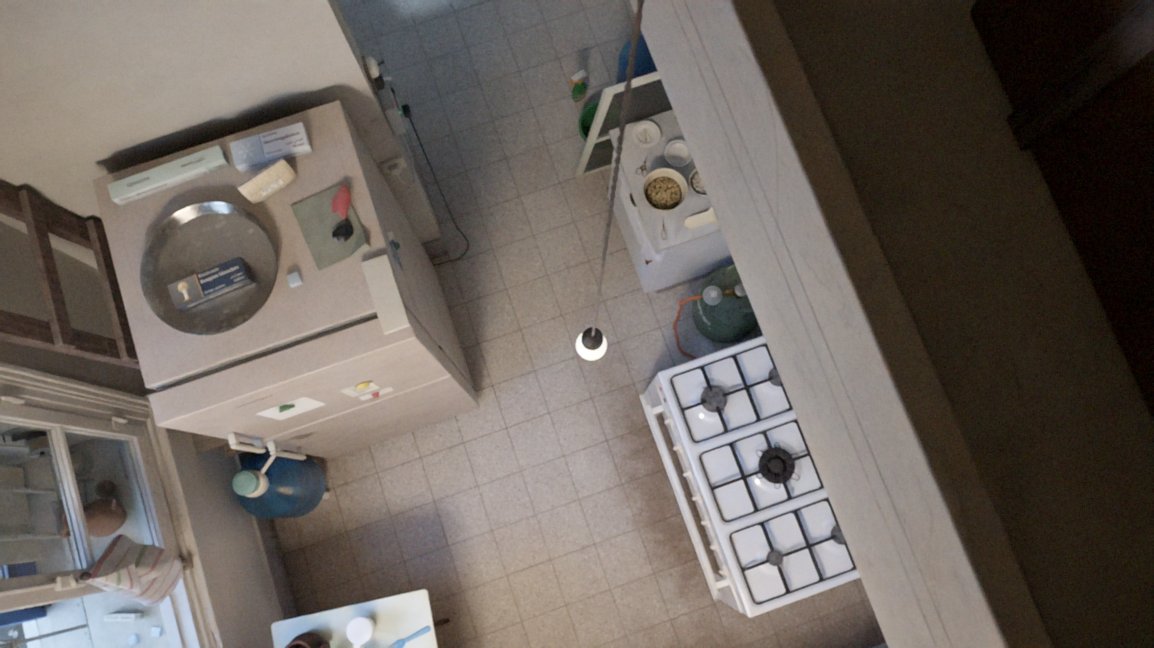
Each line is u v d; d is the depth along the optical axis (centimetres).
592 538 398.0
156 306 231.7
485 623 391.2
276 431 290.0
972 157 92.4
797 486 312.7
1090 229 86.6
